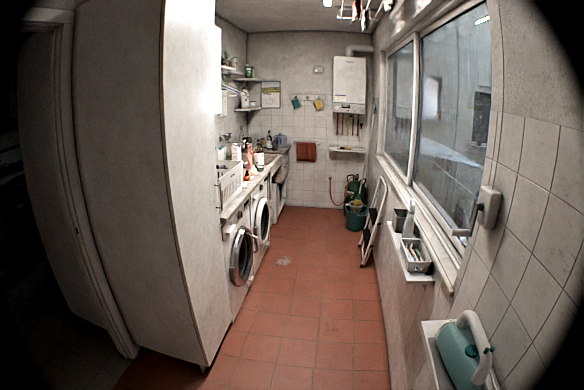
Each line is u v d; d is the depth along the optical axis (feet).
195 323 4.355
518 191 1.780
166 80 3.126
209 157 4.692
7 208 6.273
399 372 4.254
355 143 12.325
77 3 2.802
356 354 5.495
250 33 11.376
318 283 8.119
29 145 3.864
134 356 4.985
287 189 13.600
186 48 3.449
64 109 3.216
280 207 12.623
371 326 6.313
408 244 4.421
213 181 4.938
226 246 5.858
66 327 5.311
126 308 4.653
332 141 12.477
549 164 1.341
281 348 5.767
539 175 1.475
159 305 4.374
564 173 1.165
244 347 5.762
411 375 3.611
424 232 4.386
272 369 5.177
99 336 5.368
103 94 3.239
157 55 2.951
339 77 10.592
